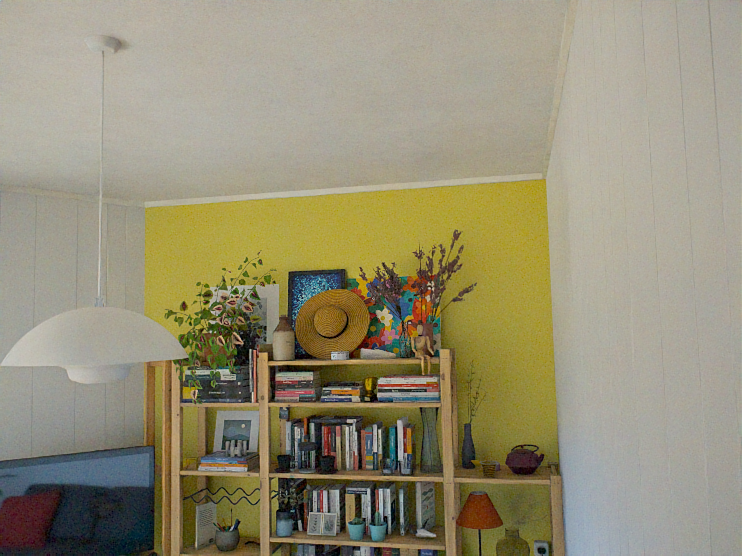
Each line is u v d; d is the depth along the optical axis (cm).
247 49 175.0
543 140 264.6
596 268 135.0
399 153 278.9
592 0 124.1
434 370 323.8
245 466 310.5
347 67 188.2
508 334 317.3
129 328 152.3
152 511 317.1
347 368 333.6
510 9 156.4
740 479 50.6
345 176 317.1
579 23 147.4
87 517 302.0
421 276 314.6
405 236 332.3
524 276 317.8
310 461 313.8
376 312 328.6
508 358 316.5
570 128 179.8
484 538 312.5
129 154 271.3
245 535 338.6
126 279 356.0
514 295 318.2
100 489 305.8
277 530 304.4
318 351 321.1
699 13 56.2
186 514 346.6
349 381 328.8
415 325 323.0
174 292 358.2
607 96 110.3
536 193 319.6
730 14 48.5
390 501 305.8
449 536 285.3
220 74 191.1
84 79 192.6
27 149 261.1
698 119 57.8
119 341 147.7
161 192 342.7
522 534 308.8
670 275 70.7
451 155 283.8
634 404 96.5
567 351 225.4
